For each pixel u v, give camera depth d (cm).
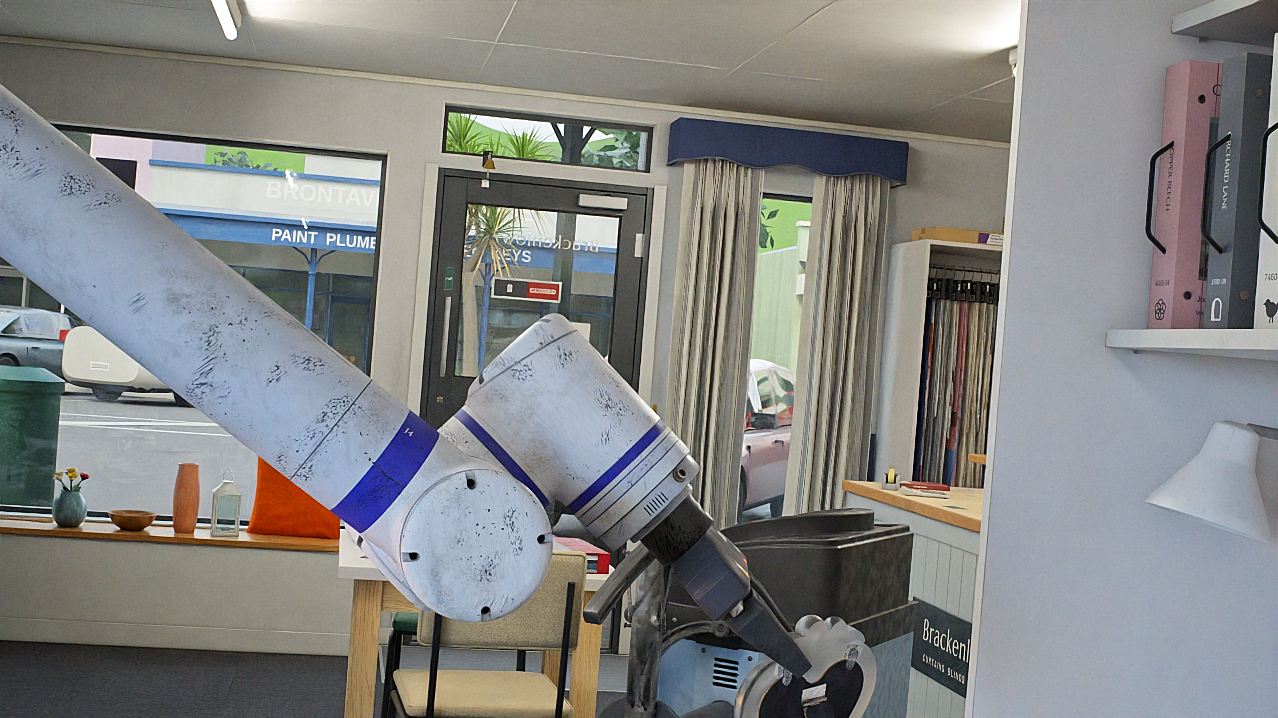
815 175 679.9
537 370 114.8
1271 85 142.9
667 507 116.7
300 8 530.4
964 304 662.7
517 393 115.0
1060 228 161.7
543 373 114.9
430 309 659.1
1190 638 165.7
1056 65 161.2
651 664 262.8
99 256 95.2
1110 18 162.2
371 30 560.2
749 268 672.4
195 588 615.4
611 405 115.8
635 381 676.6
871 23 487.2
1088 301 162.5
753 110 673.7
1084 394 162.6
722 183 668.0
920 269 657.7
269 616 621.2
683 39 534.9
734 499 674.5
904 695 327.7
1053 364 161.9
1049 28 160.9
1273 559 167.3
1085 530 163.0
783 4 471.1
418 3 509.0
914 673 484.4
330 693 559.5
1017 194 160.7
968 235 659.8
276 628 621.8
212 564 616.5
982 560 161.5
